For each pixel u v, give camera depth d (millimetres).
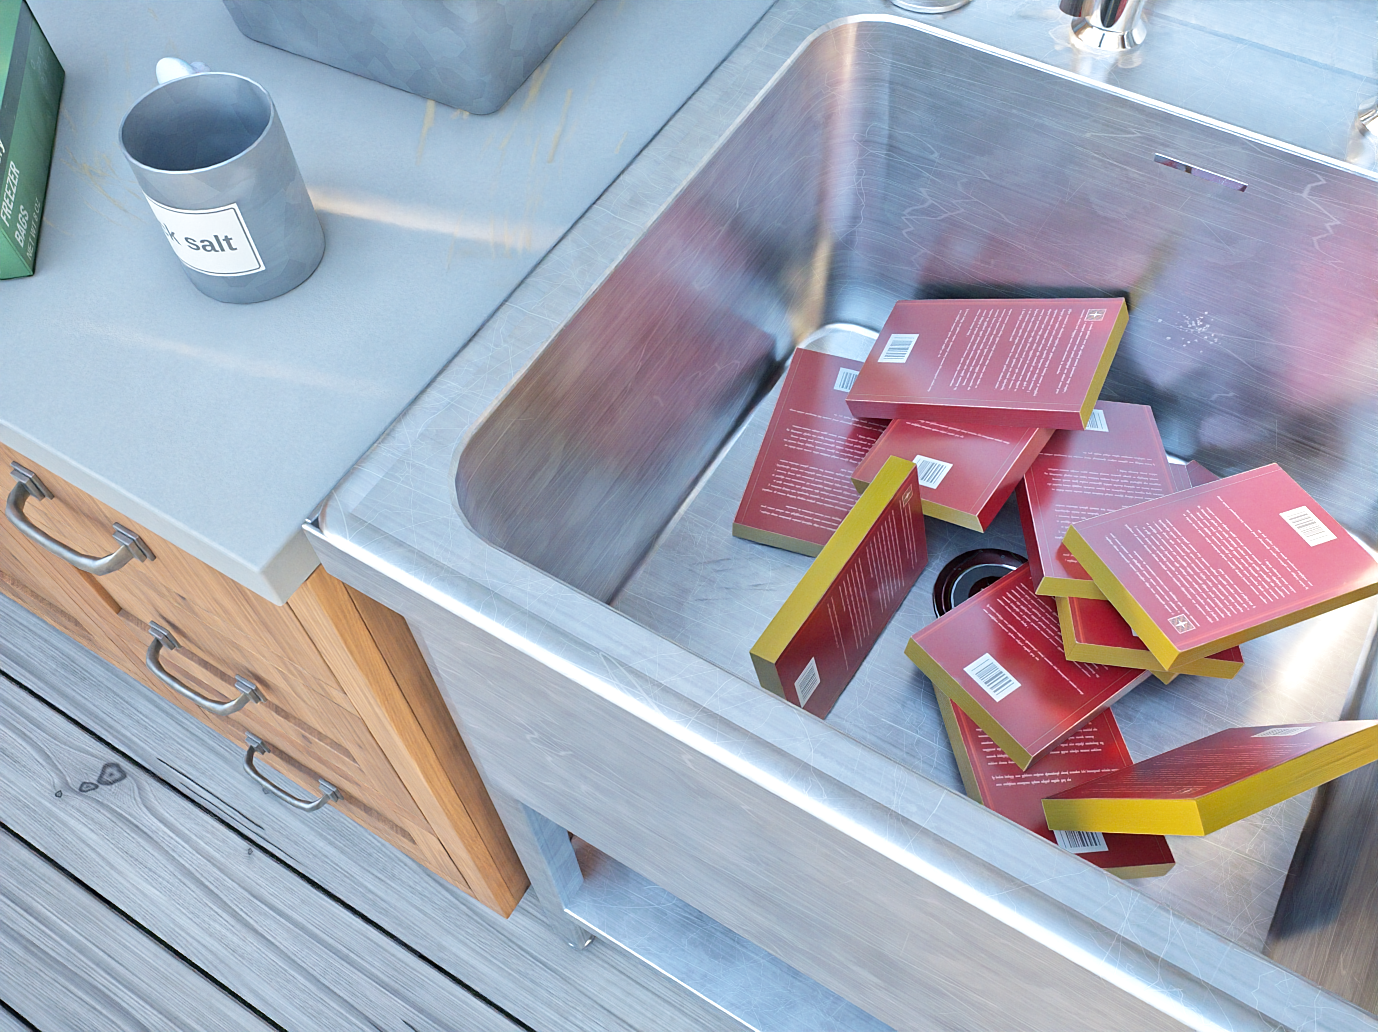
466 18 713
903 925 559
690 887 730
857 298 979
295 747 1139
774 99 756
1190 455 913
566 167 763
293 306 703
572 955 1326
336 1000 1306
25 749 1475
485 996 1311
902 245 915
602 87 806
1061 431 853
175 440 651
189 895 1372
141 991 1316
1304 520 790
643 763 586
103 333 695
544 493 700
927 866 475
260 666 915
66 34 852
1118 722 807
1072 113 759
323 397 665
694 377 830
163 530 647
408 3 723
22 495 828
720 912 738
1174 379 869
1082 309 844
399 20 741
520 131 783
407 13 732
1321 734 697
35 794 1443
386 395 665
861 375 901
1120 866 707
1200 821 608
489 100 777
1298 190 716
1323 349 786
